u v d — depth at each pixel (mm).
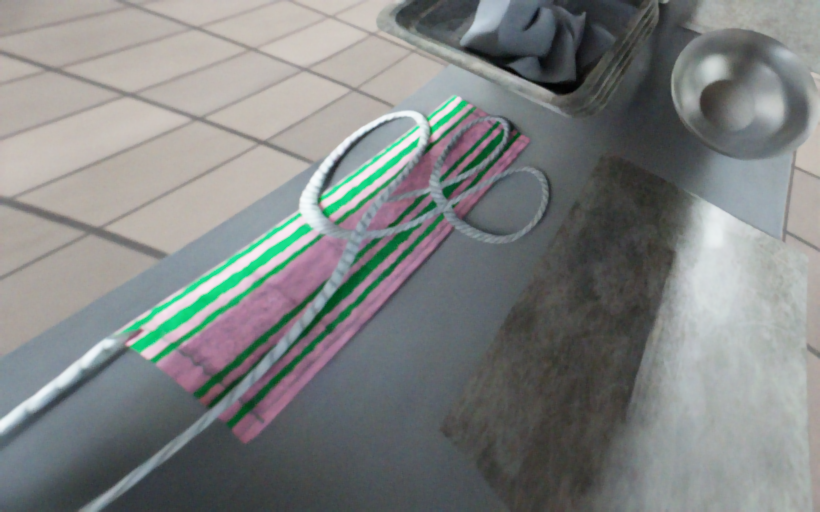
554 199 300
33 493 237
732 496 206
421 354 244
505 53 309
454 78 389
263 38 727
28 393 258
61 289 492
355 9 791
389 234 278
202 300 270
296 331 249
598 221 283
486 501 211
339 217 294
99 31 724
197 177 559
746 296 251
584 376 228
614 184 303
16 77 664
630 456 211
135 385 253
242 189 545
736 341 237
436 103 367
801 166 554
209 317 264
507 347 238
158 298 277
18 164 582
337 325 254
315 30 745
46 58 687
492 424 221
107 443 242
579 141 337
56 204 548
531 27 300
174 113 624
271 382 242
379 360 244
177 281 281
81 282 494
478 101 369
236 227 299
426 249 276
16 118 622
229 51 704
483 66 257
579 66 323
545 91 245
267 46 714
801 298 253
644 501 204
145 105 633
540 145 334
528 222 288
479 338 245
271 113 622
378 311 259
